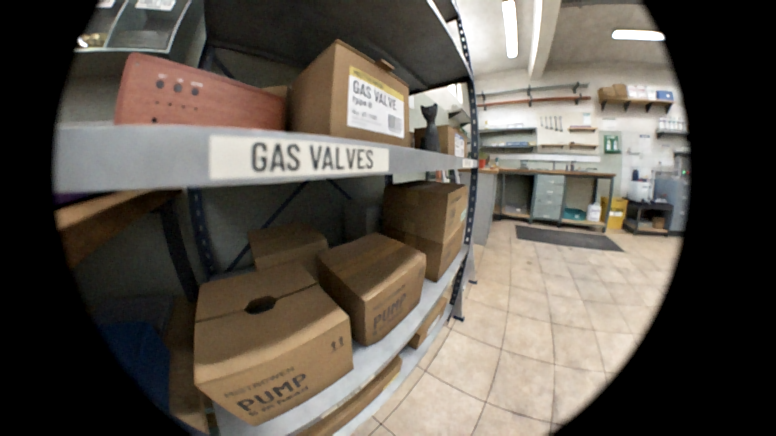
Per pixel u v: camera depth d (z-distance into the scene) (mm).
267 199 519
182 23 174
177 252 249
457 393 265
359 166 131
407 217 498
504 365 315
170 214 247
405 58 539
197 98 96
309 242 380
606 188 1140
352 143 125
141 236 198
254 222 483
